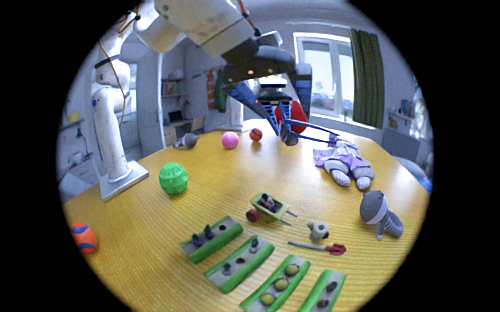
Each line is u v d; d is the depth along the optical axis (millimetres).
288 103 408
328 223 200
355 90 1078
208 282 115
